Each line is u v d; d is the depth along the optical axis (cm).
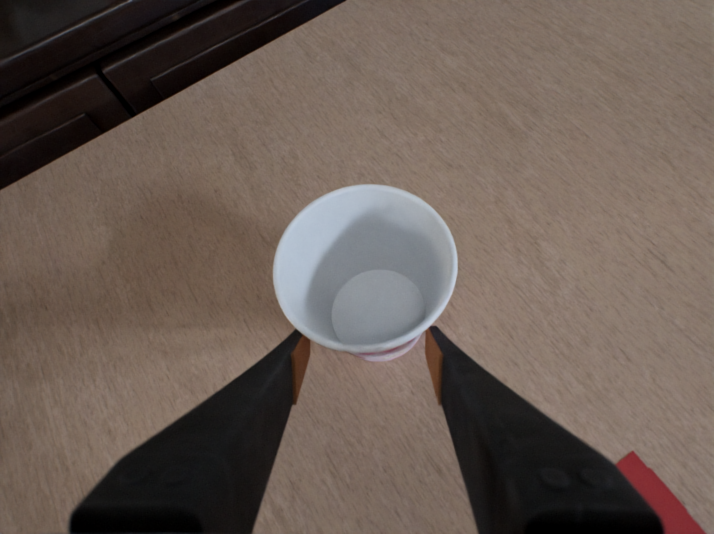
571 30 27.0
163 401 20.4
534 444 7.8
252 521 9.0
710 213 20.8
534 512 6.3
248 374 11.4
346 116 26.4
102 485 6.8
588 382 18.4
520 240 21.5
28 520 19.0
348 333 20.0
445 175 23.7
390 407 19.0
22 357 22.4
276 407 11.3
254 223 24.0
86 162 27.6
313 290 18.5
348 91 27.3
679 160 22.2
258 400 10.0
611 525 6.3
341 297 20.8
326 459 18.4
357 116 26.3
